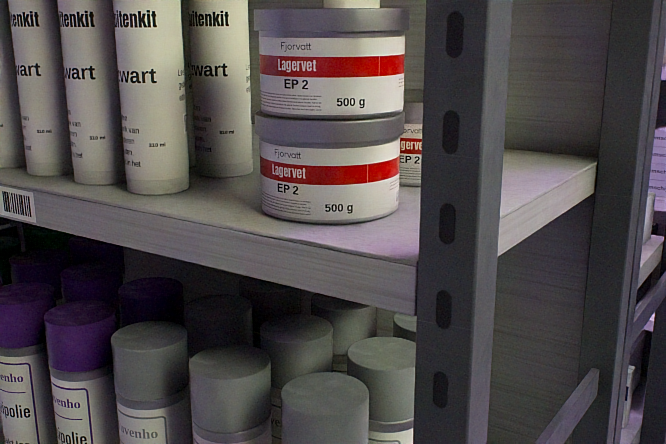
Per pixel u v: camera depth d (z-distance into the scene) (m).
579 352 0.811
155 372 0.638
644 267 1.004
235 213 0.535
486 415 0.454
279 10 0.474
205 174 0.657
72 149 0.628
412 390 0.607
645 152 0.728
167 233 0.541
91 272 0.825
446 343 0.427
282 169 0.505
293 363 0.651
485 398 0.448
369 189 0.505
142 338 0.655
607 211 0.723
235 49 0.630
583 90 0.748
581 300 0.797
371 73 0.482
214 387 0.583
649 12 0.664
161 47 0.564
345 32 0.470
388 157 0.511
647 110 0.704
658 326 1.119
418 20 0.831
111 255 0.934
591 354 0.764
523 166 0.701
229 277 1.085
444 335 0.426
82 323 0.687
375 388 0.601
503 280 0.842
